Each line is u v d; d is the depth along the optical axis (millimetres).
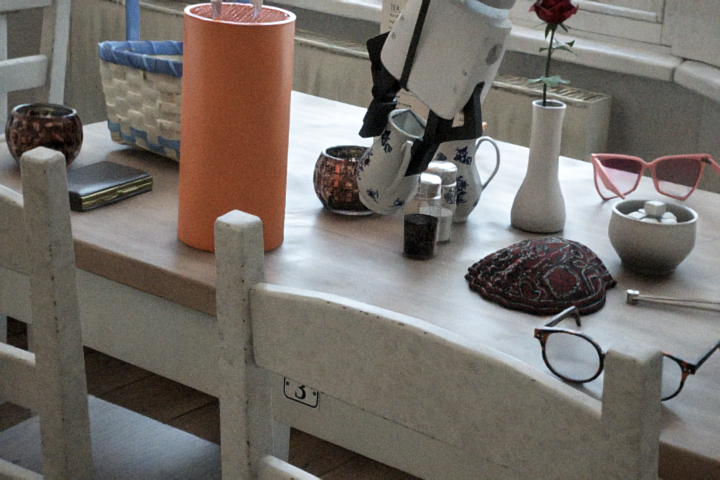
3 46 2870
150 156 1911
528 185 1727
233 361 1216
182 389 3202
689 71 2425
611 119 2619
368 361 1128
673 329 1477
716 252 1708
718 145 2479
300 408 1494
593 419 1017
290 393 1496
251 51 1532
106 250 1579
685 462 1231
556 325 1464
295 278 1535
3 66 2501
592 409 1018
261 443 1245
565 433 1035
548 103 1730
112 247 1584
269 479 1240
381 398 1131
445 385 1087
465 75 1444
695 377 1370
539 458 1055
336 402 1466
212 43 1532
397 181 1506
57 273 1337
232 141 1555
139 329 1605
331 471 2903
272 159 1578
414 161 1503
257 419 1234
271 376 1509
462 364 1071
